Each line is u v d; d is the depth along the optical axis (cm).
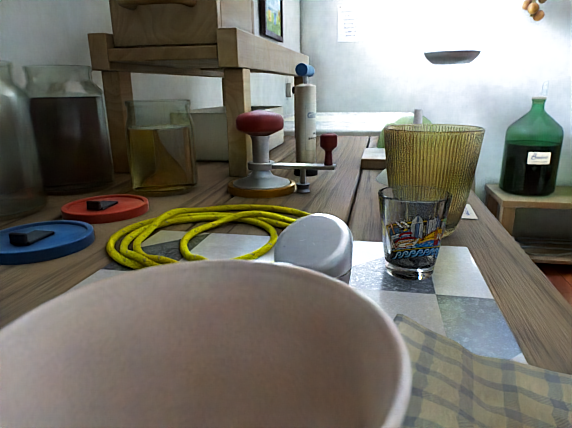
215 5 61.2
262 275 12.3
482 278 31.4
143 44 64.7
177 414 12.6
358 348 9.8
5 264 35.0
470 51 212.4
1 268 34.3
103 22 80.0
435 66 255.1
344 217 46.7
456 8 244.6
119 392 11.5
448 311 26.8
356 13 255.1
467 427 15.7
